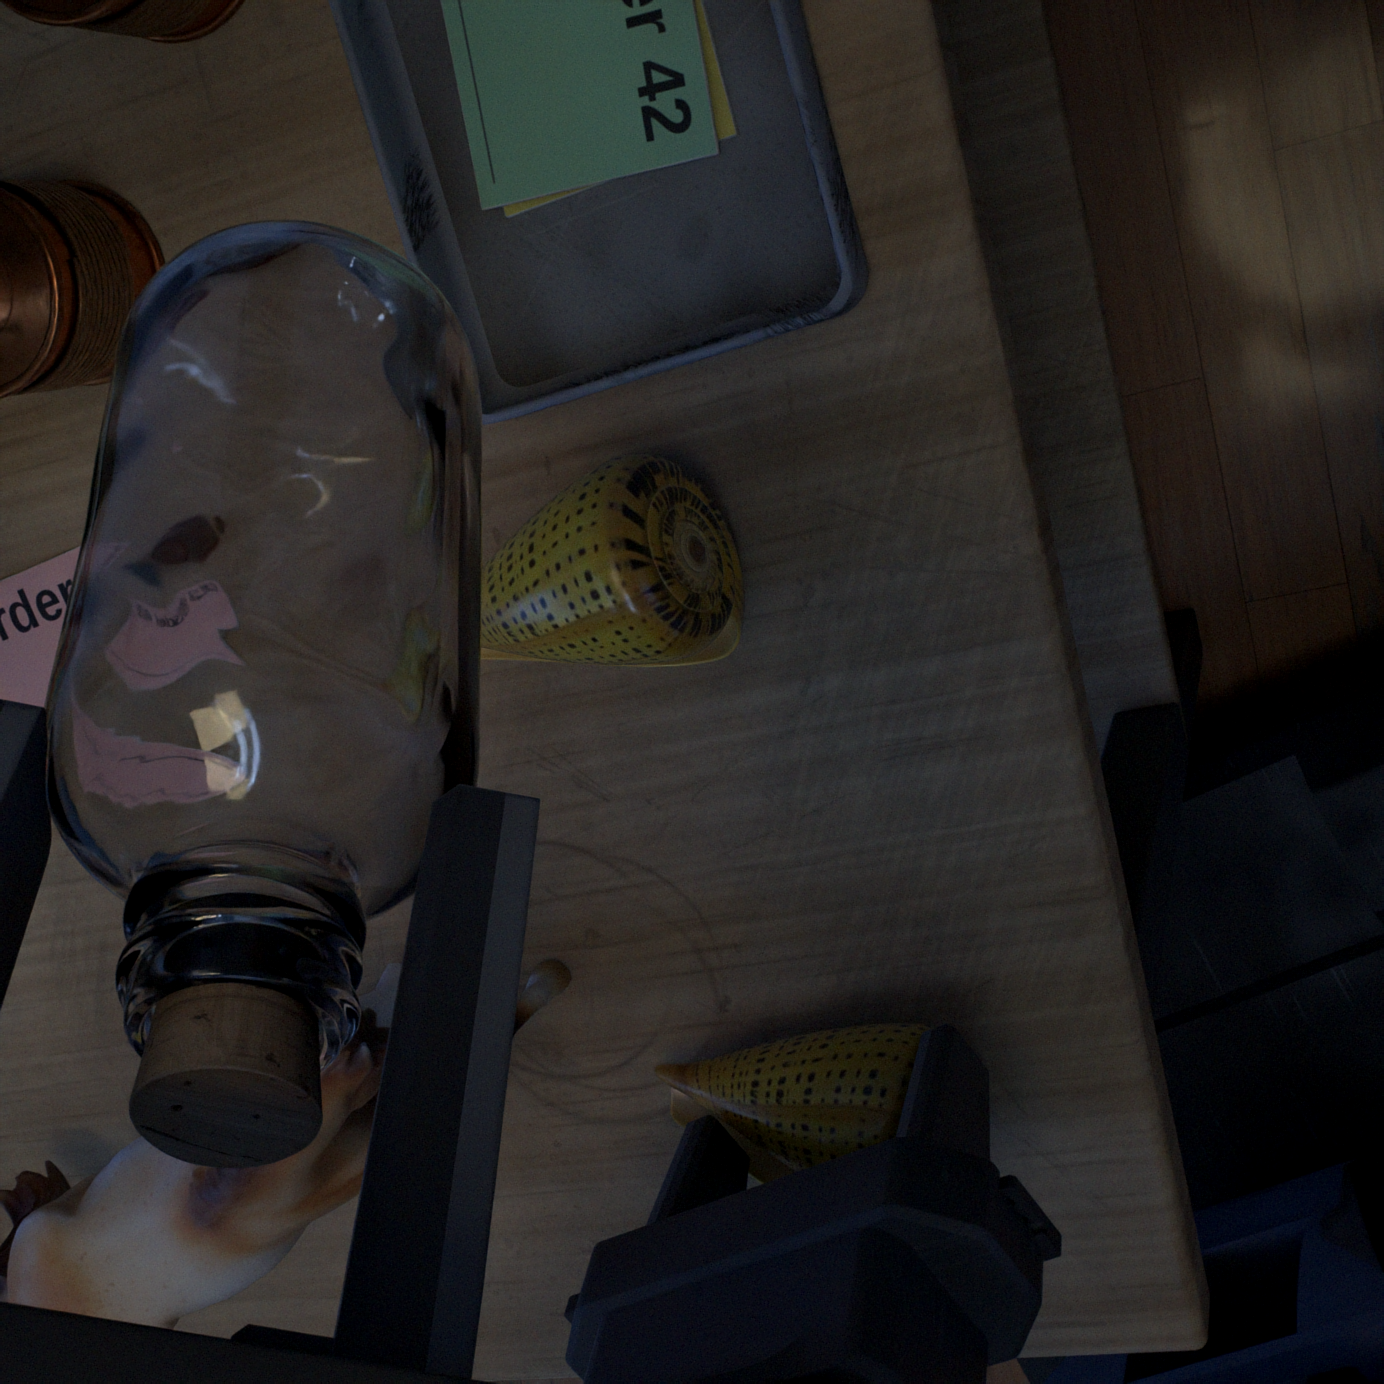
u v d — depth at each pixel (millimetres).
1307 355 1213
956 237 465
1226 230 1207
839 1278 413
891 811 515
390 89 494
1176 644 1178
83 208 515
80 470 571
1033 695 492
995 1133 533
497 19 479
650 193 483
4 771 152
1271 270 1205
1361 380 1206
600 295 496
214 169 527
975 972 520
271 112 516
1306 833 1116
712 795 532
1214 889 1145
